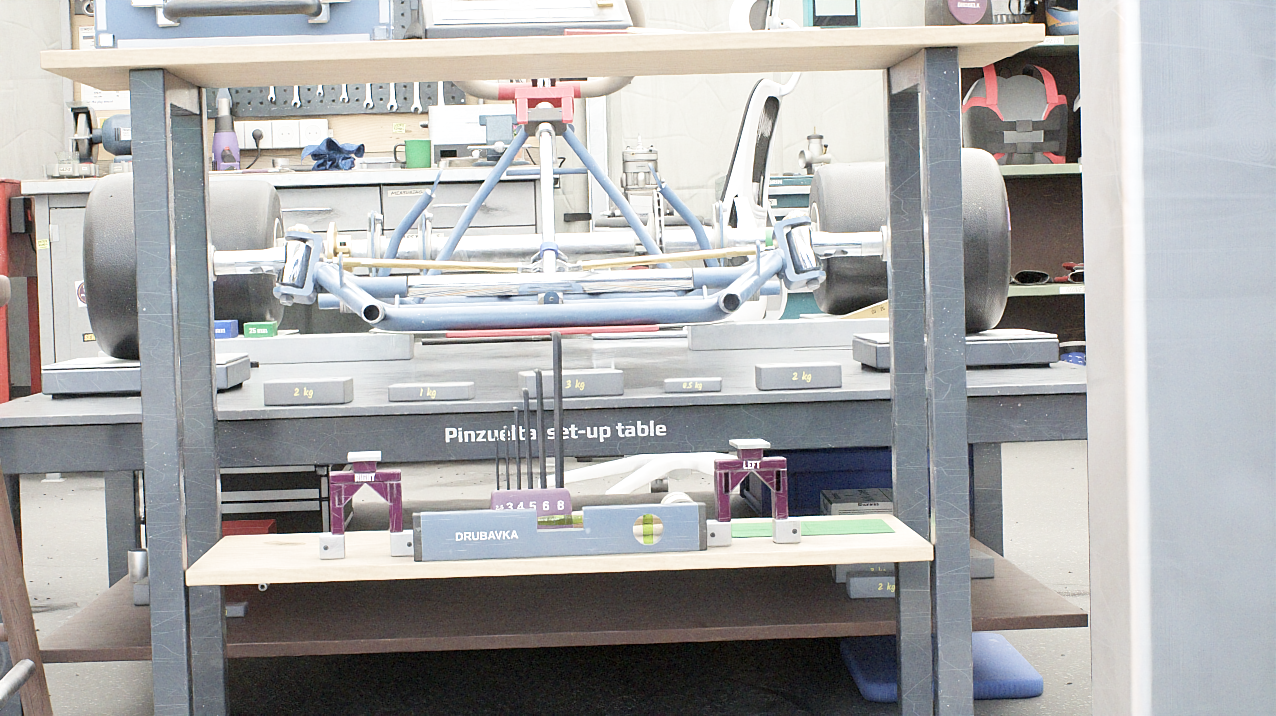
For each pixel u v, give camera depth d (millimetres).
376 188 6908
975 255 3187
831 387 2892
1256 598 465
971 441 2872
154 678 2394
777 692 3320
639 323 3012
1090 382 494
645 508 2421
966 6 2438
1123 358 465
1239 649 465
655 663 3586
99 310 3168
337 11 2400
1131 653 467
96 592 4538
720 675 3469
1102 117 476
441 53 2345
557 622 3063
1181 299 461
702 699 3288
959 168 2399
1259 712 466
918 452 2675
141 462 2836
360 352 4041
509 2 2551
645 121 7635
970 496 3841
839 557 2413
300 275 3267
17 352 7611
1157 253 461
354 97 7511
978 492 3815
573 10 2530
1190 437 463
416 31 7472
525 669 3567
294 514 3823
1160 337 461
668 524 2424
